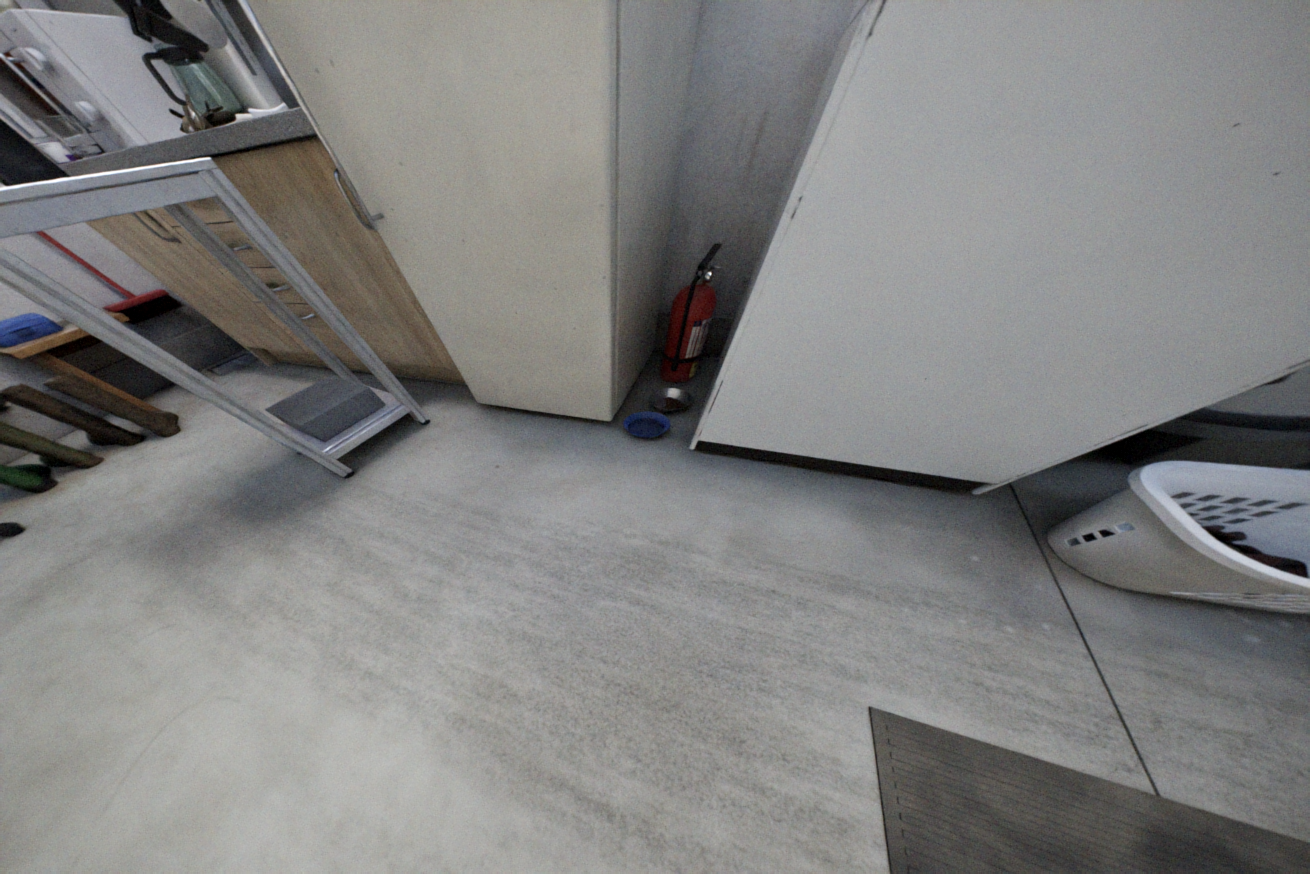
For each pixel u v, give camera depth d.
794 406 0.718
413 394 1.432
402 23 0.435
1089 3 0.264
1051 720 0.531
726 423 0.835
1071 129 0.316
